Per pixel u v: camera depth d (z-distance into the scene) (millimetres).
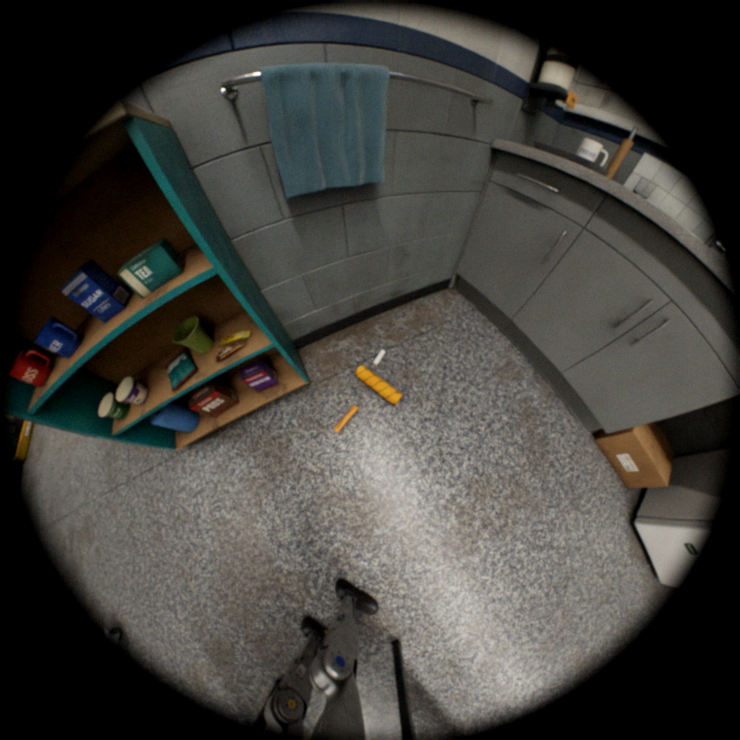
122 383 430
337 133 306
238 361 556
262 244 522
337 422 850
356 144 340
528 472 706
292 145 295
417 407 875
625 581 356
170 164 161
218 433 824
